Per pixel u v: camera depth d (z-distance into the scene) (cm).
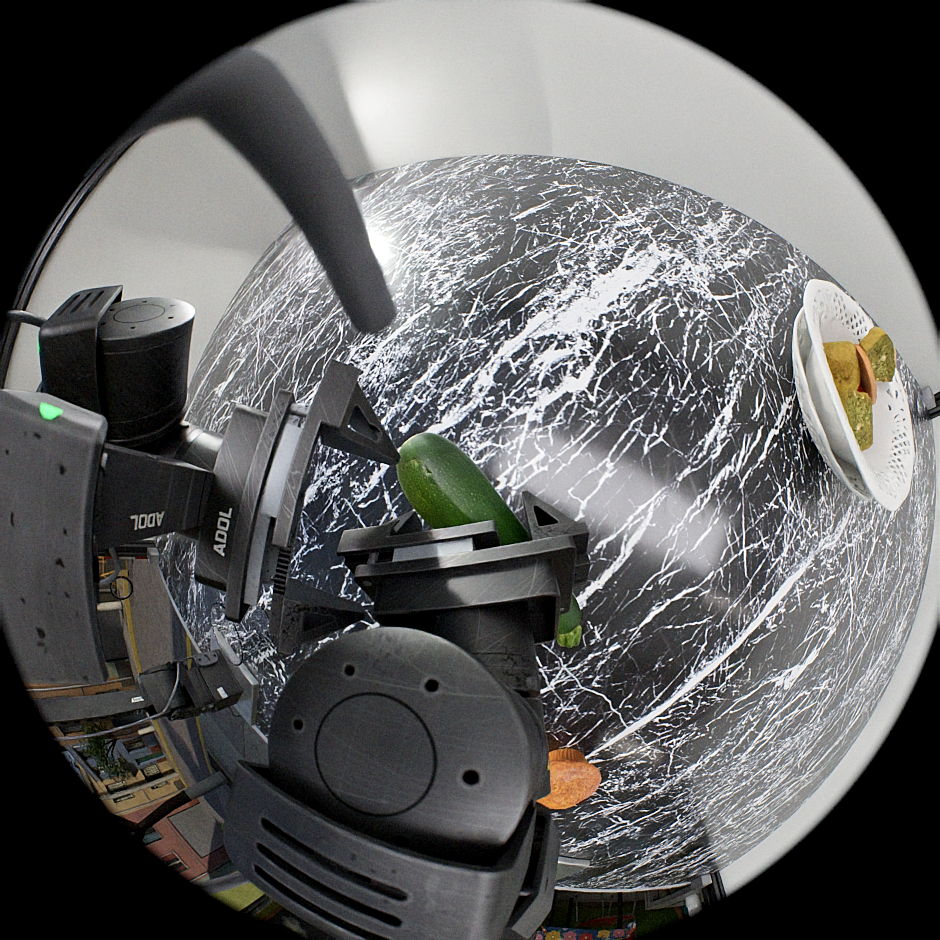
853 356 8.2
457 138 32.0
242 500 9.4
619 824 15.4
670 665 19.6
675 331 23.2
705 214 22.1
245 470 9.9
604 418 24.6
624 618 21.8
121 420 5.3
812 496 16.3
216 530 9.0
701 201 22.3
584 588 23.3
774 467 18.6
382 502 29.7
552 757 19.8
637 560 22.3
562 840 16.8
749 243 19.7
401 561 13.1
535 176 31.0
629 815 15.5
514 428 26.9
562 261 27.7
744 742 13.4
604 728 20.2
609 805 17.0
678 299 23.3
